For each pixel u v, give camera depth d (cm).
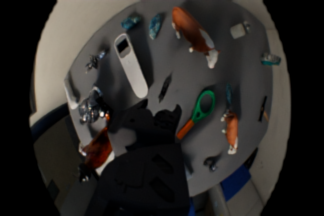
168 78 20.8
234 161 29.2
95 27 16.6
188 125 22.2
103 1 10.0
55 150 44.0
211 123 23.5
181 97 21.8
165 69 20.3
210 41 11.3
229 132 18.3
